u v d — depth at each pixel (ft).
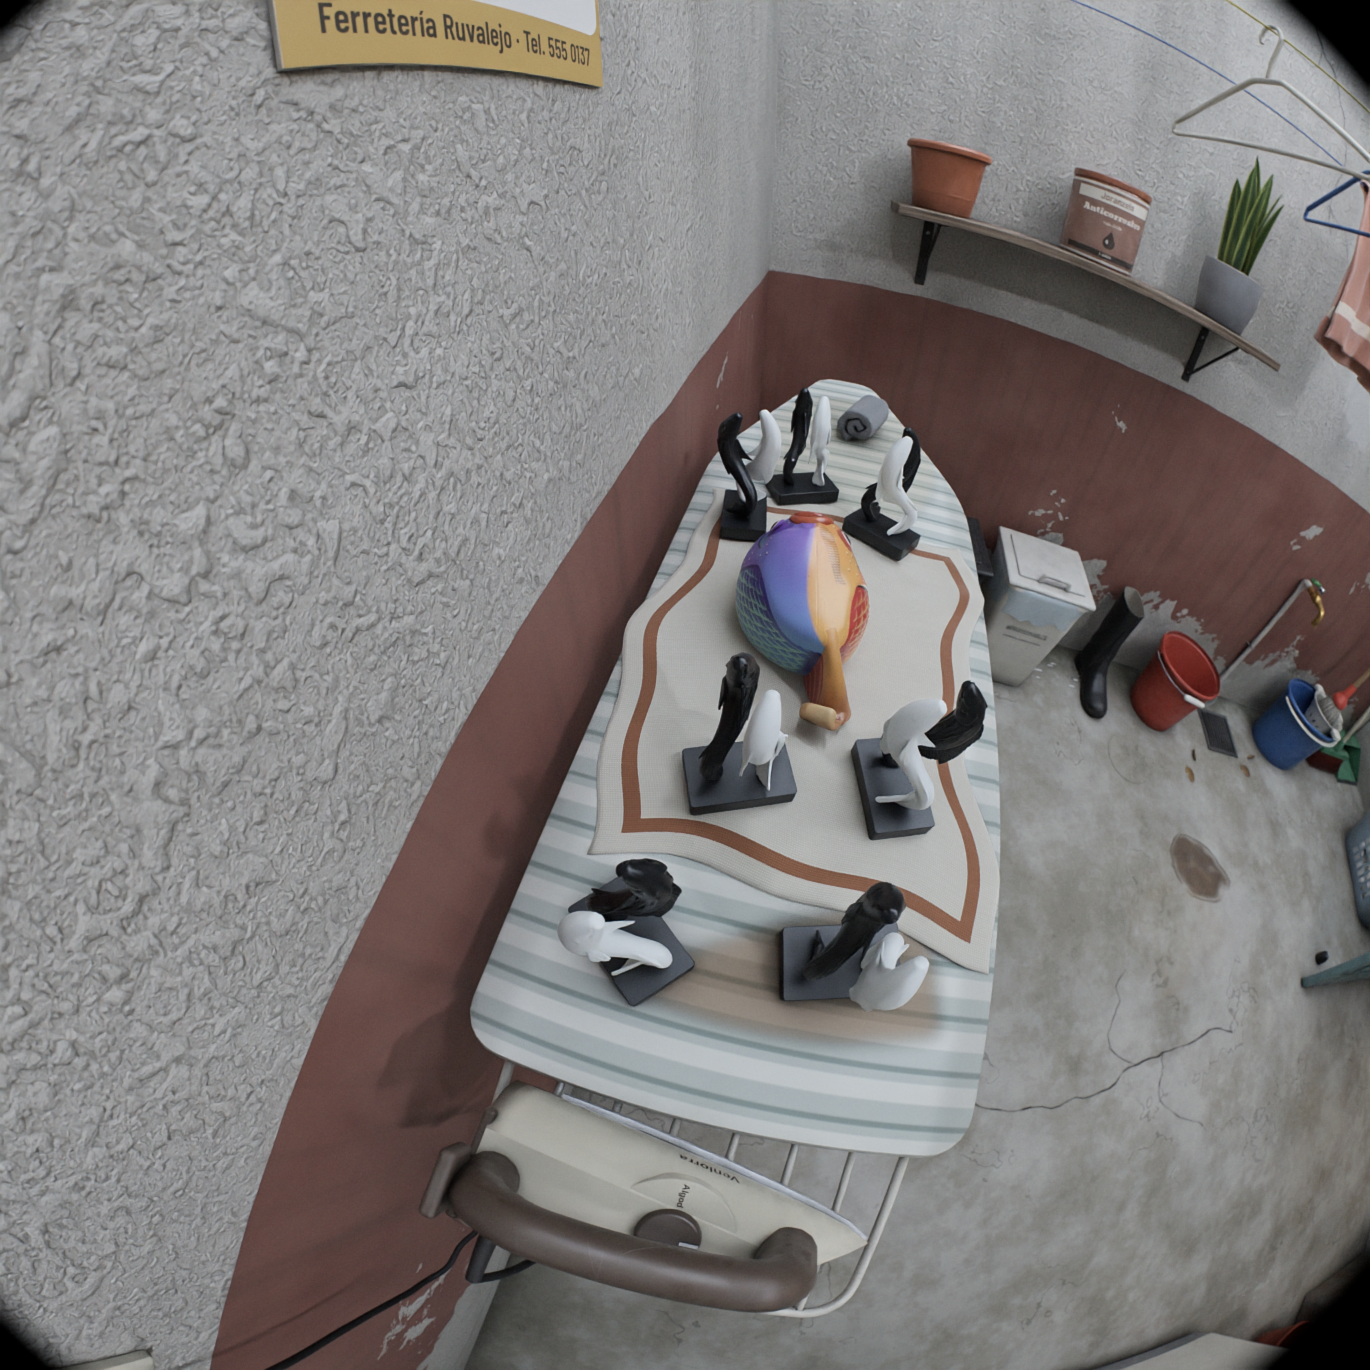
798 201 2.864
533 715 1.321
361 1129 0.759
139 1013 0.340
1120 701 4.681
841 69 1.942
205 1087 0.413
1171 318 2.303
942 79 1.761
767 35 1.644
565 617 1.383
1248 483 2.821
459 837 1.062
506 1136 0.739
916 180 2.207
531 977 1.066
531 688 1.275
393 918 0.855
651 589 1.777
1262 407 2.294
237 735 0.493
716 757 1.182
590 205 0.882
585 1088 0.925
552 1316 1.872
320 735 0.632
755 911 1.148
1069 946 3.285
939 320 3.232
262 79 0.208
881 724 1.431
